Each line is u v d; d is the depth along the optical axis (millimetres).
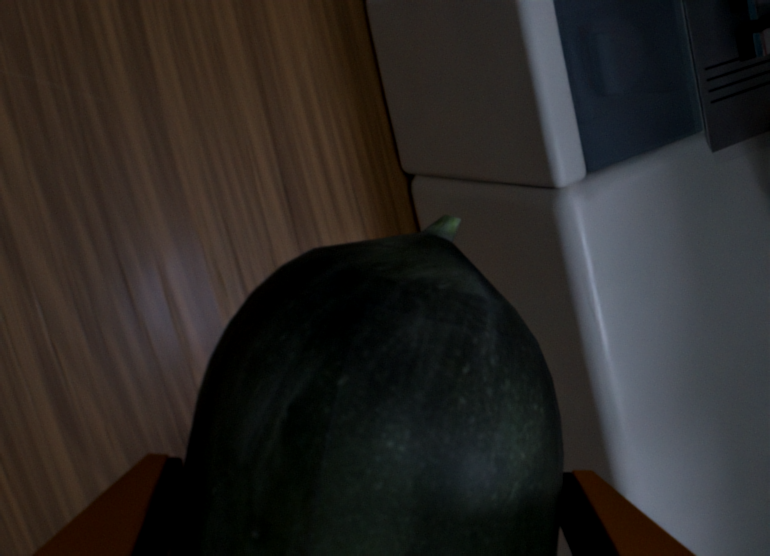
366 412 126
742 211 331
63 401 281
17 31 263
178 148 299
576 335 301
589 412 309
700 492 330
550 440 143
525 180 296
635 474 312
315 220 331
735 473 339
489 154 304
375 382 127
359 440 125
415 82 321
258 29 312
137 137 290
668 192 311
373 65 339
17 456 272
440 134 319
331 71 330
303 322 131
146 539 121
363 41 336
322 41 326
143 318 296
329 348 129
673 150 313
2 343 268
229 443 130
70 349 281
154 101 293
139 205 292
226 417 131
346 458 125
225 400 132
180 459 145
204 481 132
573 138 287
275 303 135
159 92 293
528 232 302
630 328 306
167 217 299
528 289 311
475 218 320
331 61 329
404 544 126
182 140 300
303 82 324
